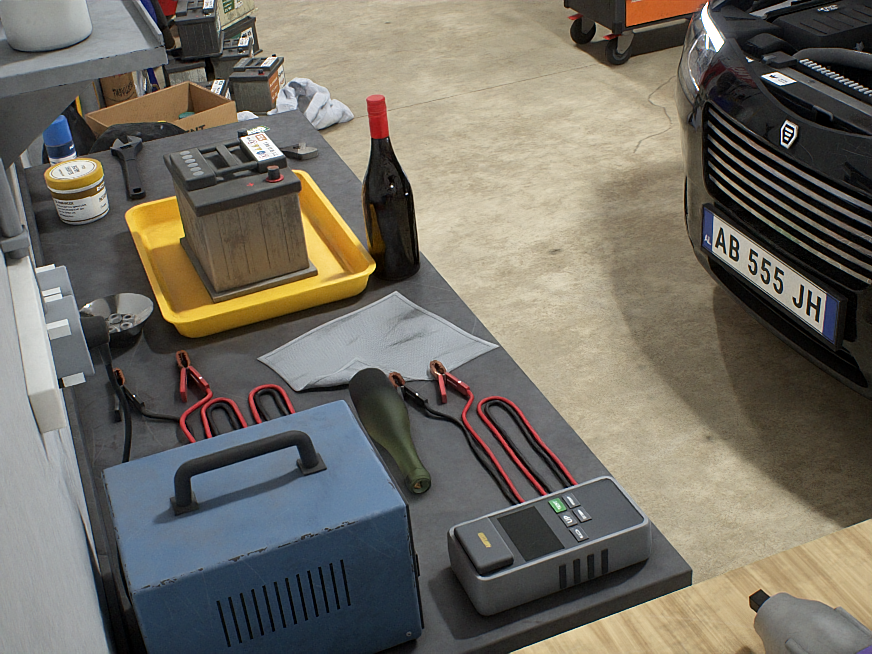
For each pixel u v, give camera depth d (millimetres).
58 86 1243
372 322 1768
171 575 1059
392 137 4578
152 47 1144
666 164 4161
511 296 3470
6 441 684
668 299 3383
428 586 1287
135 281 1944
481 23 5702
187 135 2478
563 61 5151
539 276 3558
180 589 1063
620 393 3011
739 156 2756
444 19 5805
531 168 4226
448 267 3652
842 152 2402
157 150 2421
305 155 2312
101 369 1721
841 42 2913
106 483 1182
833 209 2667
